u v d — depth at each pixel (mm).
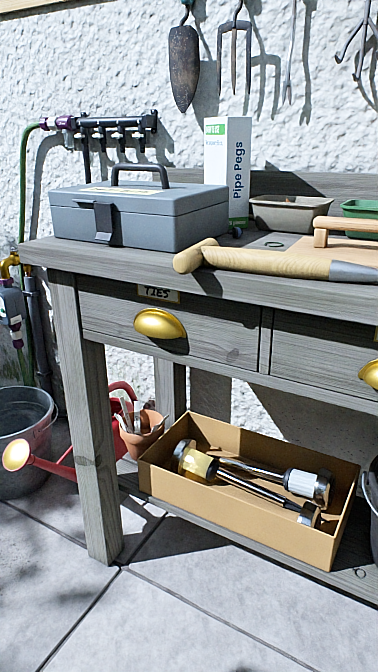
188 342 722
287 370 649
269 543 896
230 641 930
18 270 1510
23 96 1235
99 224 750
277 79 901
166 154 1082
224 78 951
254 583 1049
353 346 587
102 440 966
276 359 651
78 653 911
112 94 1097
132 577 1067
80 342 845
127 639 936
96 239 756
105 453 985
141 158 1121
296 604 1001
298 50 864
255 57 906
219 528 946
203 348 711
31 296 1466
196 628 955
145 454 1033
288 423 1186
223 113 979
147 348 771
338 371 610
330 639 931
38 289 1494
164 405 1242
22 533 1187
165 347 750
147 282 675
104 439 971
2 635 945
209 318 684
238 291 603
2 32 1194
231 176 848
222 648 917
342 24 814
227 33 916
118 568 1089
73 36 1093
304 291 557
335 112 870
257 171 957
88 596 1023
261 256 590
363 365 589
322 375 624
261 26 881
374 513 824
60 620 973
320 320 596
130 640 934
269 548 897
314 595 1020
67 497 1303
